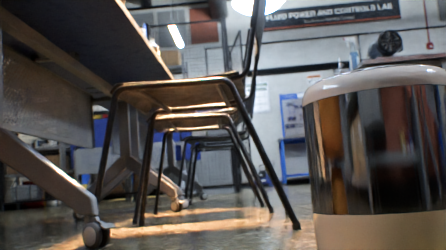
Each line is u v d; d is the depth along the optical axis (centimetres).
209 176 612.7
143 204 172.5
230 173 612.5
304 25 950.8
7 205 653.0
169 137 405.8
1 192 625.0
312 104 58.6
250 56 130.3
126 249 104.2
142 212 172.5
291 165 922.6
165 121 193.8
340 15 948.8
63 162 626.2
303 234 105.5
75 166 545.7
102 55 195.4
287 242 94.4
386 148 51.7
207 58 957.4
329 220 55.9
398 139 51.5
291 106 919.8
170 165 402.9
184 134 552.5
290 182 918.5
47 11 144.8
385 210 51.2
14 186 677.7
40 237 155.3
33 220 282.7
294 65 945.2
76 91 227.6
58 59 166.4
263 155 121.2
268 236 106.9
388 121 51.9
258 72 942.1
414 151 51.3
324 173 56.6
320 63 933.2
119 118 251.6
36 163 114.0
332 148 55.4
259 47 155.1
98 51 189.5
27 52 183.6
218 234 119.7
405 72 52.6
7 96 159.5
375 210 51.6
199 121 213.7
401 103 51.9
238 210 214.9
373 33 943.2
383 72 52.9
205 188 612.1
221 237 112.5
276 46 951.9
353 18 946.5
